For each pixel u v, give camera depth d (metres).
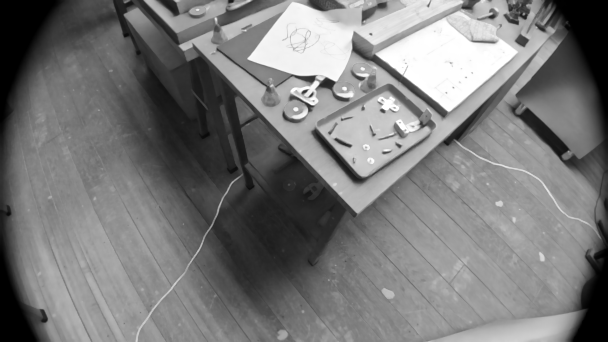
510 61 0.706
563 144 1.687
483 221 1.381
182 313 1.090
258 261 1.211
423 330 1.125
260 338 1.073
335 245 1.269
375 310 1.153
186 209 1.294
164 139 1.461
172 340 1.039
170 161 1.403
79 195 1.279
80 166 1.350
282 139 0.538
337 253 1.253
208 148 1.454
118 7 1.611
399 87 0.611
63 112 1.502
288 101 0.567
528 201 1.454
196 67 0.937
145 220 1.253
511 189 1.481
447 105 0.573
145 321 1.056
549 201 1.466
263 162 1.141
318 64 0.617
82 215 1.235
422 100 0.598
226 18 0.753
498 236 1.349
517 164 1.567
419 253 1.282
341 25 0.694
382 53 0.634
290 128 0.536
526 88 1.581
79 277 1.108
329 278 1.201
